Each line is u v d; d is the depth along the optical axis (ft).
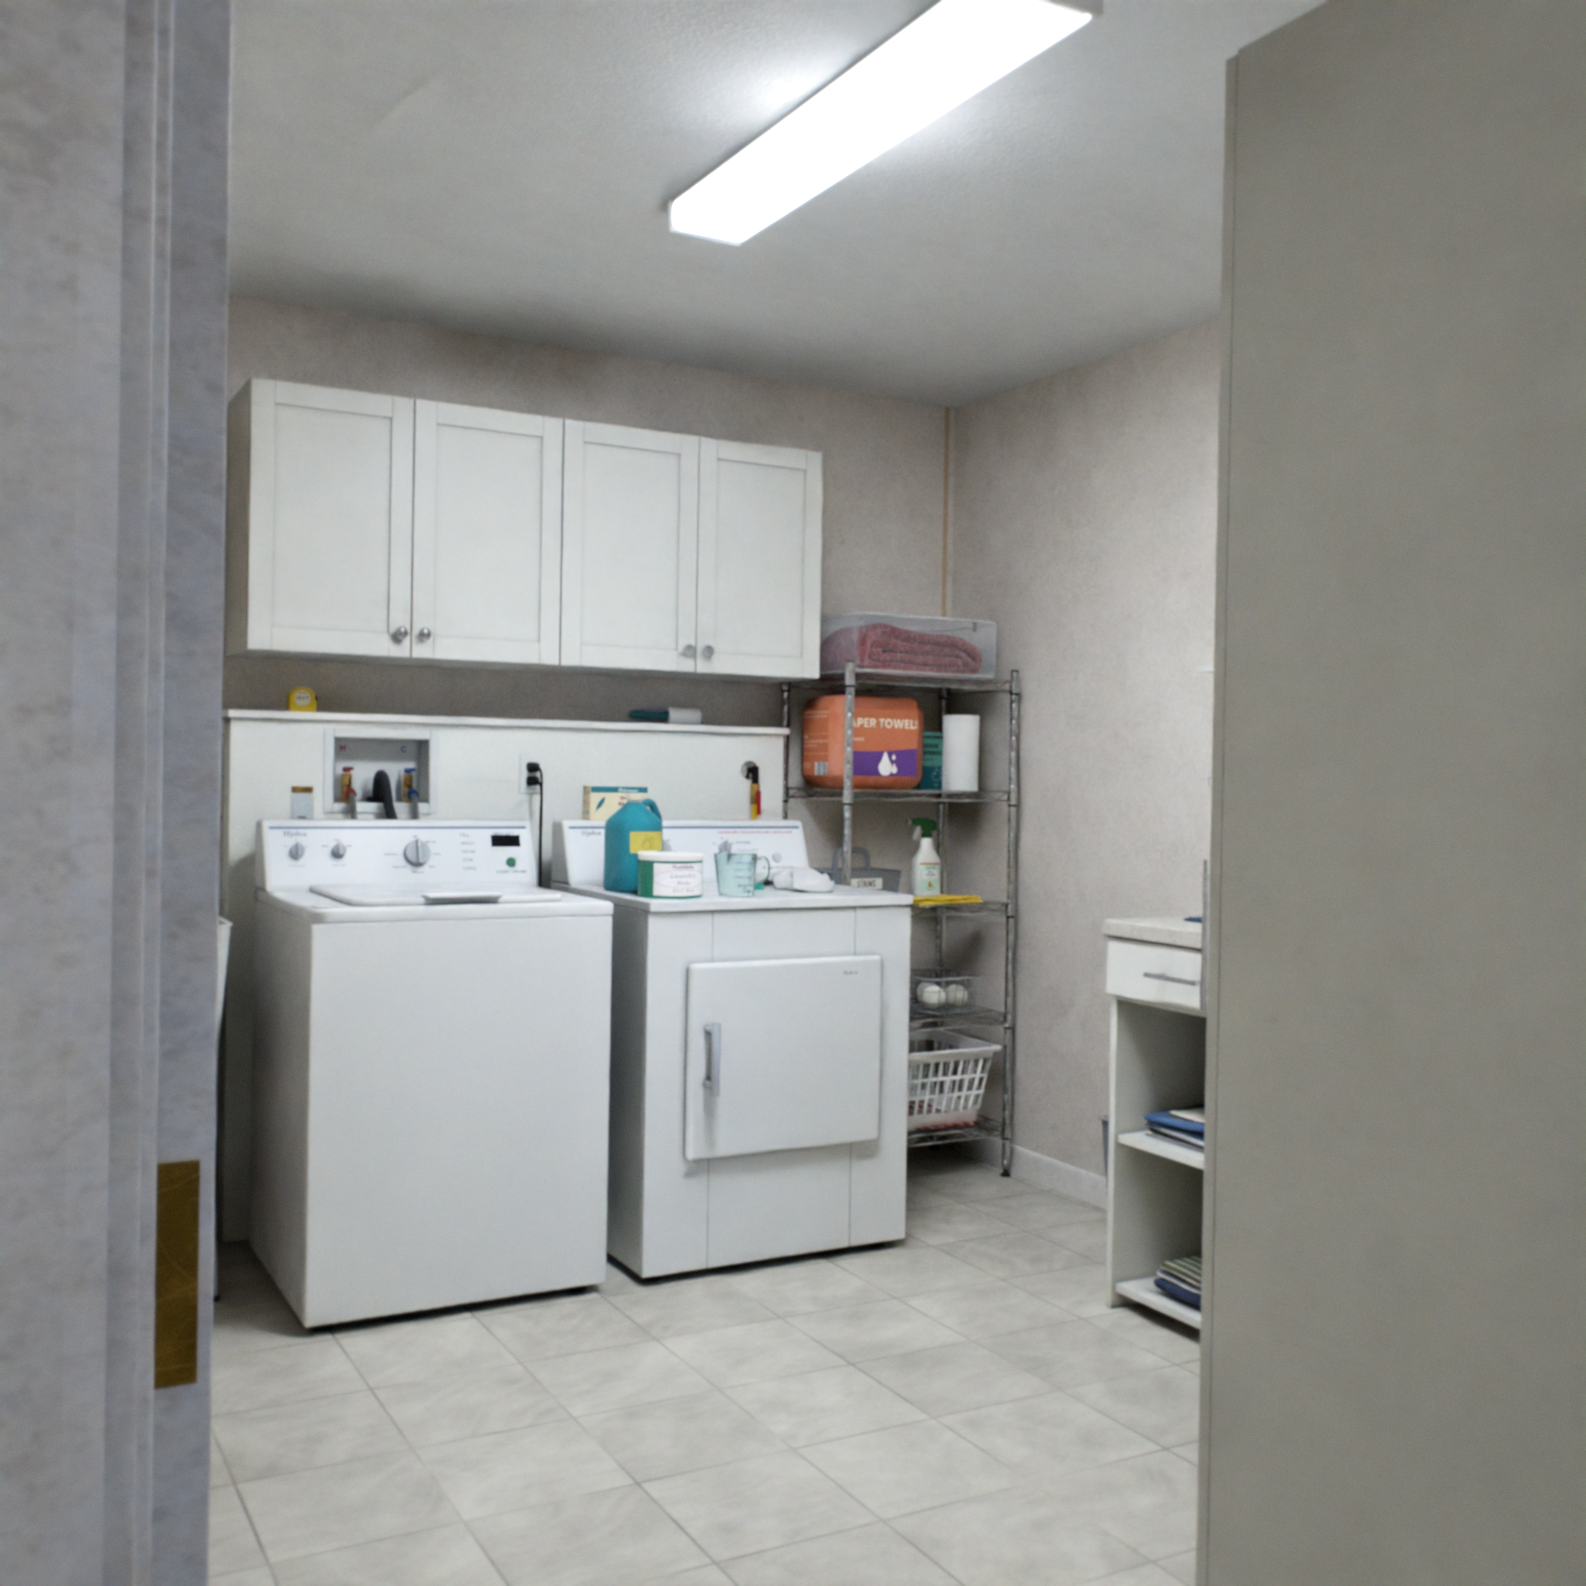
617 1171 12.592
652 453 14.152
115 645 1.559
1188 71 8.837
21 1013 1.512
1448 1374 4.653
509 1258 11.627
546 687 14.778
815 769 15.549
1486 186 4.586
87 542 1.539
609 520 13.961
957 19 7.882
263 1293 11.869
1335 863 5.049
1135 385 14.433
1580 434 4.315
